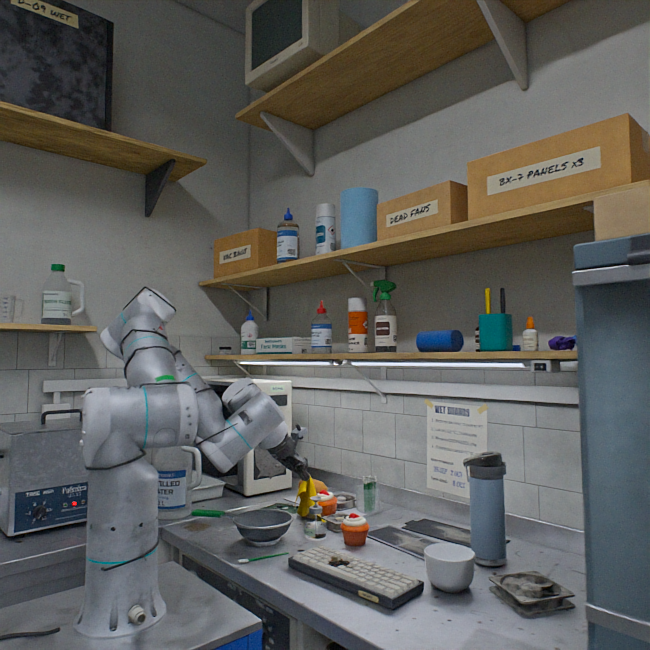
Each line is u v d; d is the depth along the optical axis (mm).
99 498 919
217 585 1332
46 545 1350
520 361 1189
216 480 1851
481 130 1542
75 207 1940
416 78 1733
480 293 1520
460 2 1362
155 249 2142
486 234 1329
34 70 1661
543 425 1354
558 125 1369
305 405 2076
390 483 1730
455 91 1617
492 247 1488
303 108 1938
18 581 1271
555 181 1120
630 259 612
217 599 1027
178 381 1070
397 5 1815
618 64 1265
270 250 2032
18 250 1806
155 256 2140
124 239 2058
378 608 1004
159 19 2211
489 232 1308
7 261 1782
